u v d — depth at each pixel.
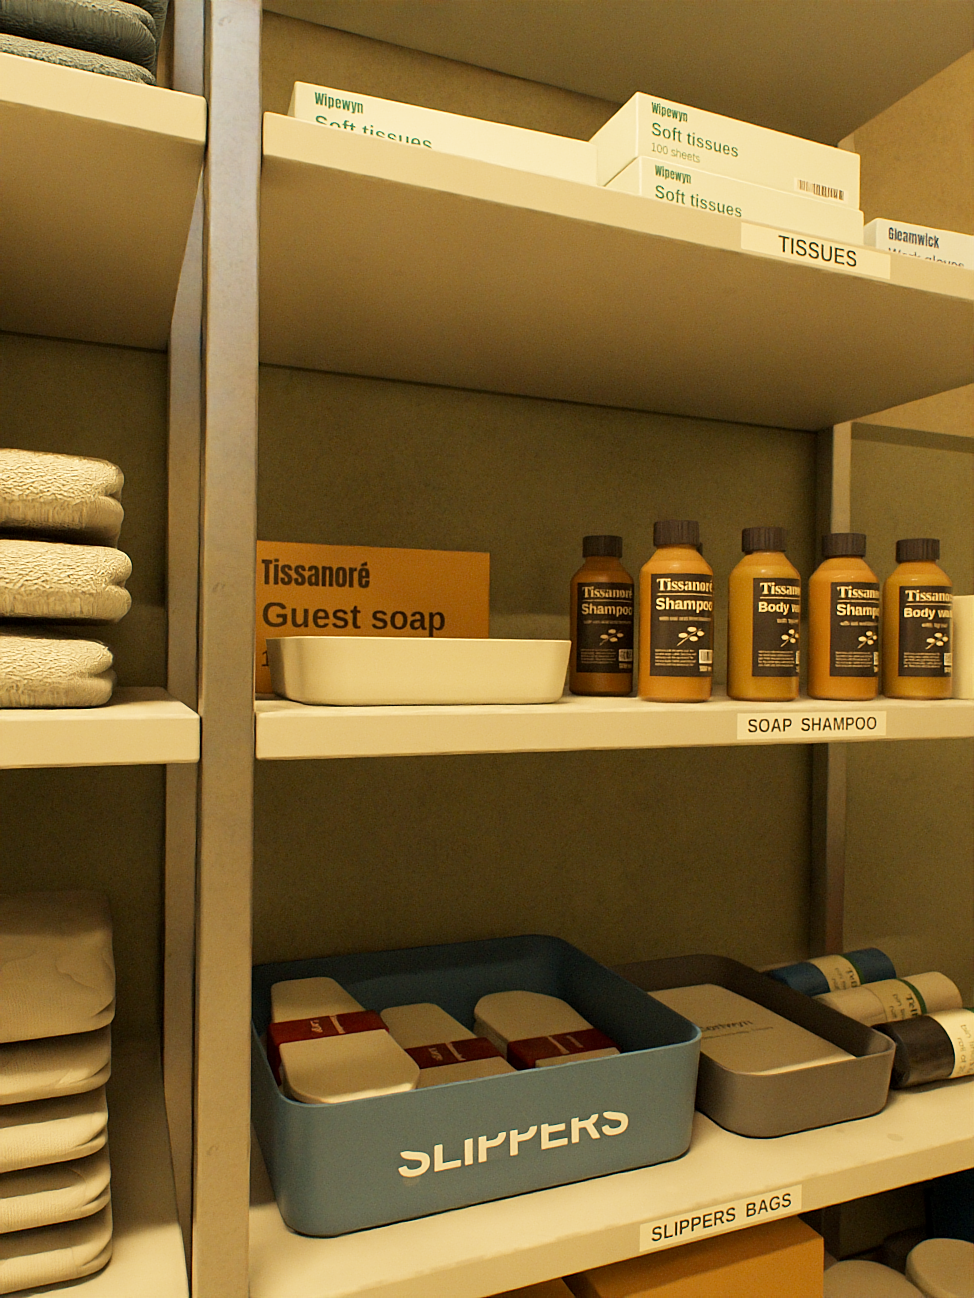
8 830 0.945
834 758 1.284
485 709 0.665
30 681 0.599
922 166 1.393
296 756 0.605
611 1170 0.759
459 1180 0.708
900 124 1.376
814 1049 0.925
